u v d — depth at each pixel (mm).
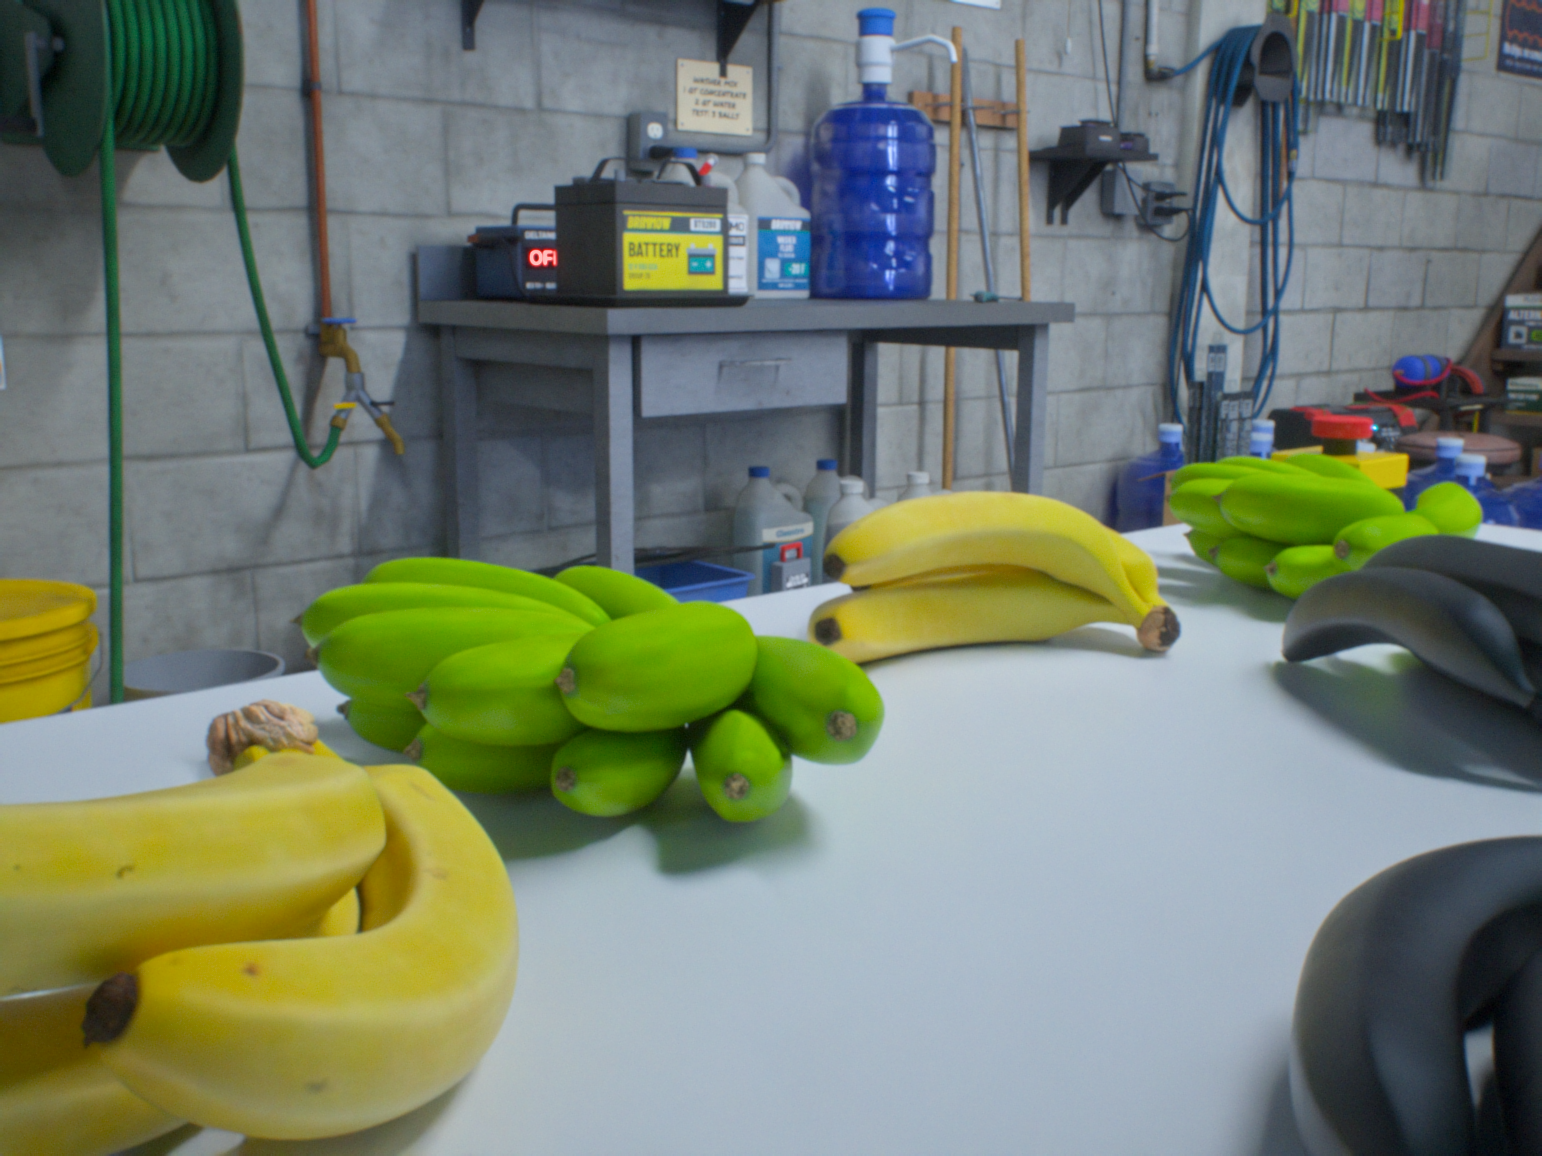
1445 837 492
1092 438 4192
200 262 2512
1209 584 888
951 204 3529
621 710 459
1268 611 819
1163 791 533
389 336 2761
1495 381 5679
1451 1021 302
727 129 3186
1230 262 4422
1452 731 606
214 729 391
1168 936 417
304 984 277
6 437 2358
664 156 2995
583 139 2963
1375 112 4920
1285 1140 319
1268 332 4542
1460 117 5304
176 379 2517
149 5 2077
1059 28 3838
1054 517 723
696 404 2516
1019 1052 354
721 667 487
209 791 292
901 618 699
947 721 614
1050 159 3845
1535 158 5744
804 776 546
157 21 2076
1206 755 574
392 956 304
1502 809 518
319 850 308
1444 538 658
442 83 2748
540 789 517
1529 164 5718
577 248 2452
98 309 2418
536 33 2862
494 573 582
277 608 2695
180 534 2561
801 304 2725
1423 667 705
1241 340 4524
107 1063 258
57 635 2109
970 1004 377
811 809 513
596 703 456
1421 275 5295
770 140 3252
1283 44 4221
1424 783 544
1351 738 596
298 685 658
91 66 2028
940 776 547
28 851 253
